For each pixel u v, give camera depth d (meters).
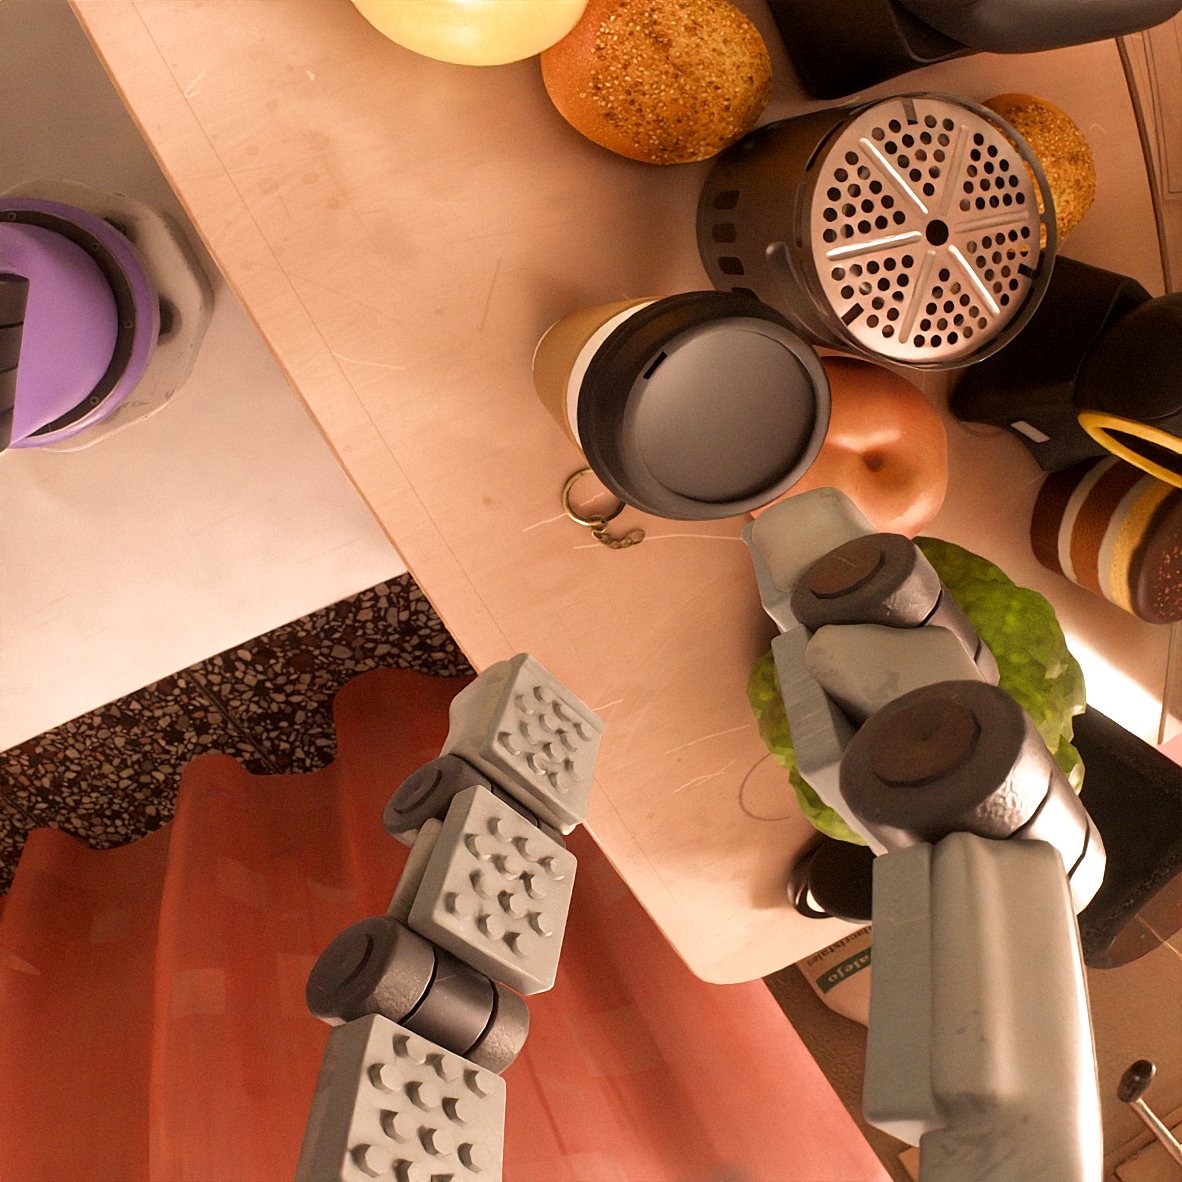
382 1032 0.061
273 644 1.095
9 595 0.422
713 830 0.420
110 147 0.329
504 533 0.304
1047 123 0.245
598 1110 0.543
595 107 0.217
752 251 0.235
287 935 0.860
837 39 0.215
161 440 0.412
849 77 0.225
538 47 0.192
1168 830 0.314
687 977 0.651
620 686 0.354
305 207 0.229
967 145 0.205
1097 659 0.456
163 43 0.189
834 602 0.068
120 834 1.167
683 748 0.383
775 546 0.084
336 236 0.236
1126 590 0.331
